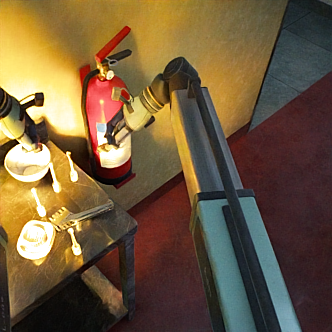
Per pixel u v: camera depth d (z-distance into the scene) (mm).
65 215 994
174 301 1770
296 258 1853
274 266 472
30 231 988
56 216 1028
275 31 1727
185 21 1278
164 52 1314
